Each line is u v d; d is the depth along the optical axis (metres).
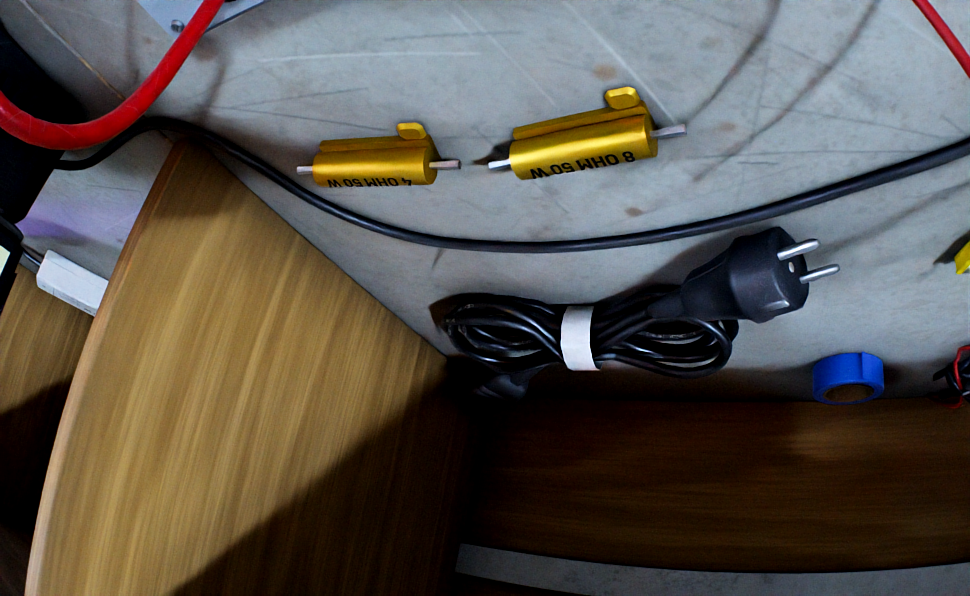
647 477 0.439
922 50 0.131
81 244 0.403
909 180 0.182
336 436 0.336
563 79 0.184
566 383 0.465
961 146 0.153
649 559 0.407
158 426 0.224
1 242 0.204
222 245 0.264
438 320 0.393
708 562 0.387
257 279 0.285
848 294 0.264
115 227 0.358
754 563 0.372
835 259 0.240
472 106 0.204
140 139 0.254
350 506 0.342
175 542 0.223
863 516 0.350
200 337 0.250
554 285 0.318
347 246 0.320
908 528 0.328
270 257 0.293
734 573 0.368
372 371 0.371
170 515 0.223
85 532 0.181
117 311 0.208
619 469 0.452
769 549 0.372
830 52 0.145
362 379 0.361
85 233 0.380
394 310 0.392
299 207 0.291
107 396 0.201
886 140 0.169
